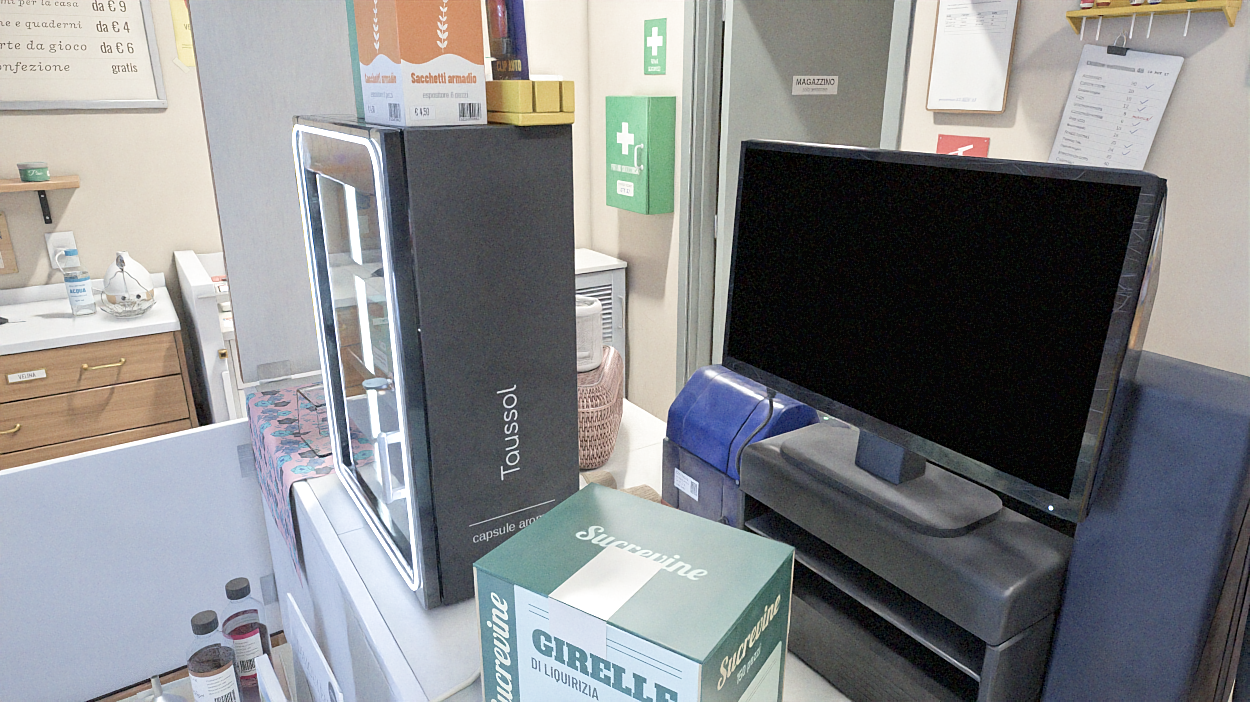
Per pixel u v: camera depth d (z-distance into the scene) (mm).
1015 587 605
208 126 1334
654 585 554
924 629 691
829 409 755
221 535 1620
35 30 2443
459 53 755
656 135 3000
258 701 1112
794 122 3132
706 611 526
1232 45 1529
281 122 1392
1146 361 564
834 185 717
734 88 2941
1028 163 567
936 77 2054
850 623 763
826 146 721
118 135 2635
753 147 800
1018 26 1870
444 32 742
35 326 2354
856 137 3325
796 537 830
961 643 673
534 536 613
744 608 529
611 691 533
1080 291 545
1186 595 556
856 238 703
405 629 869
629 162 3105
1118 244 521
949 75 2022
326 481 1191
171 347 2426
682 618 519
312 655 858
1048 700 662
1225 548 535
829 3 3059
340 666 1096
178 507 1557
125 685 1586
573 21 3400
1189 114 1609
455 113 768
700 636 503
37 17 2437
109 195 2667
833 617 772
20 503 1398
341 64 1404
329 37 1374
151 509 1528
